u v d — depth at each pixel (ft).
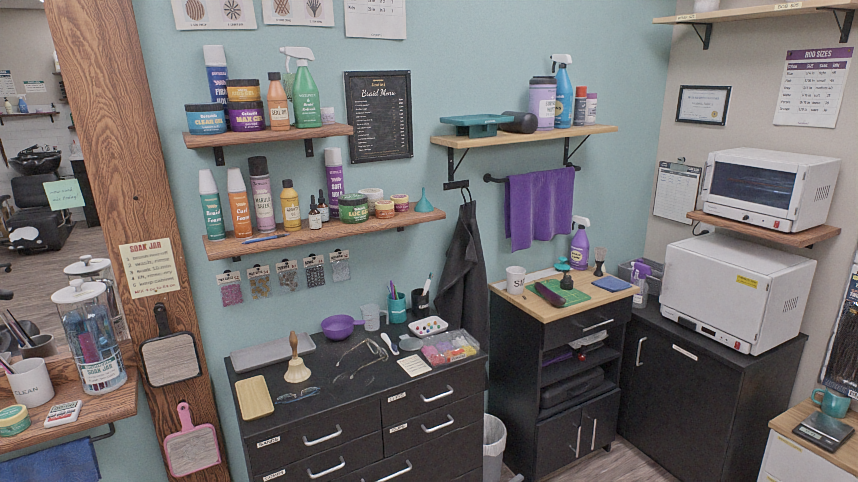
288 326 5.817
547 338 6.246
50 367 4.603
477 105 6.196
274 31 4.838
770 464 6.176
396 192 5.998
